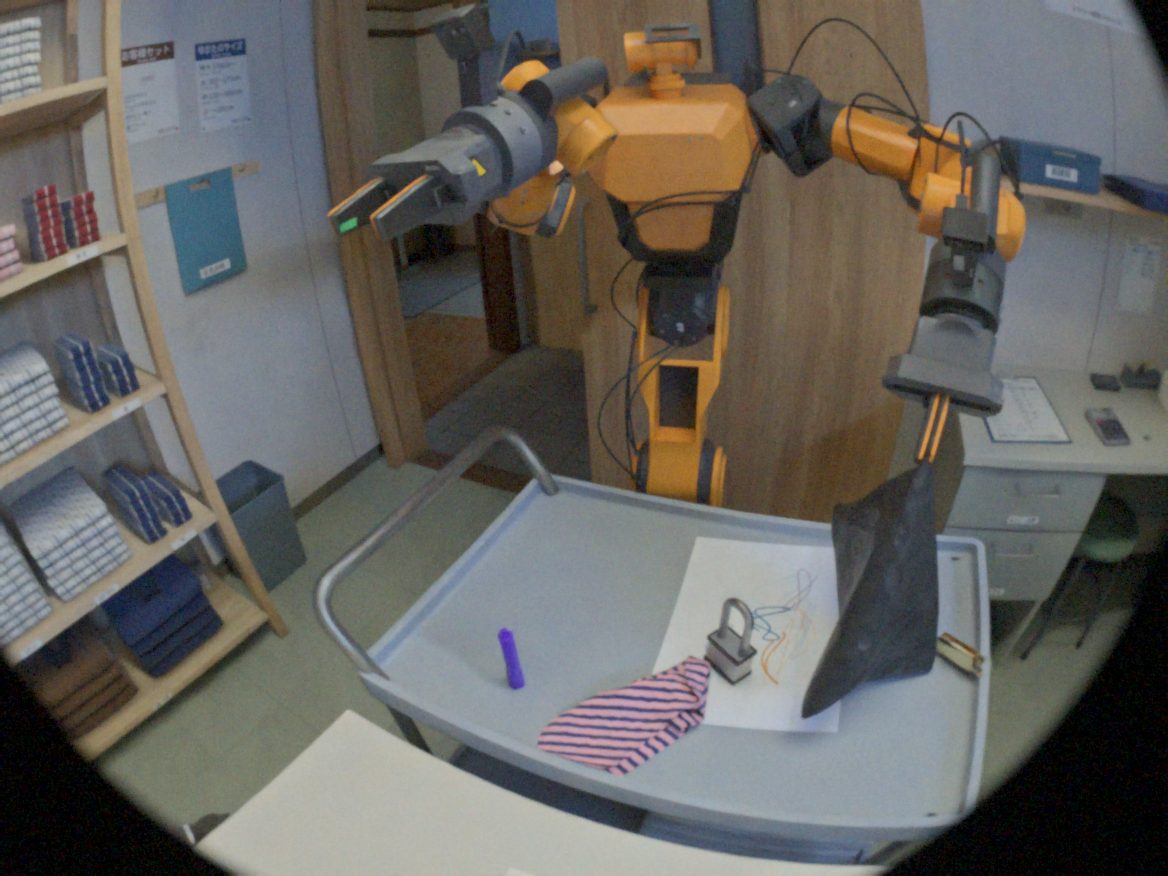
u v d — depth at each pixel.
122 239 1.038
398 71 5.020
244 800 0.884
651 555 0.730
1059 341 1.132
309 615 1.591
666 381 1.190
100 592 0.947
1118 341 1.023
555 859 0.350
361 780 0.435
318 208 2.068
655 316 1.144
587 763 0.433
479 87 0.499
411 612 0.629
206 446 1.690
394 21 4.853
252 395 1.866
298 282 2.022
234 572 1.751
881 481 1.459
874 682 0.466
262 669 1.348
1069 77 0.911
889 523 0.433
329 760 0.455
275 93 1.805
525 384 3.051
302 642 1.476
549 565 0.730
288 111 1.873
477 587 0.697
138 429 1.431
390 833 0.372
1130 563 1.079
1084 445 0.838
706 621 0.608
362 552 0.605
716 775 0.406
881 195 1.236
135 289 1.096
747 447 1.627
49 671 0.819
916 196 0.717
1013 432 0.950
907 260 1.254
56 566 0.873
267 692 1.267
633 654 0.576
